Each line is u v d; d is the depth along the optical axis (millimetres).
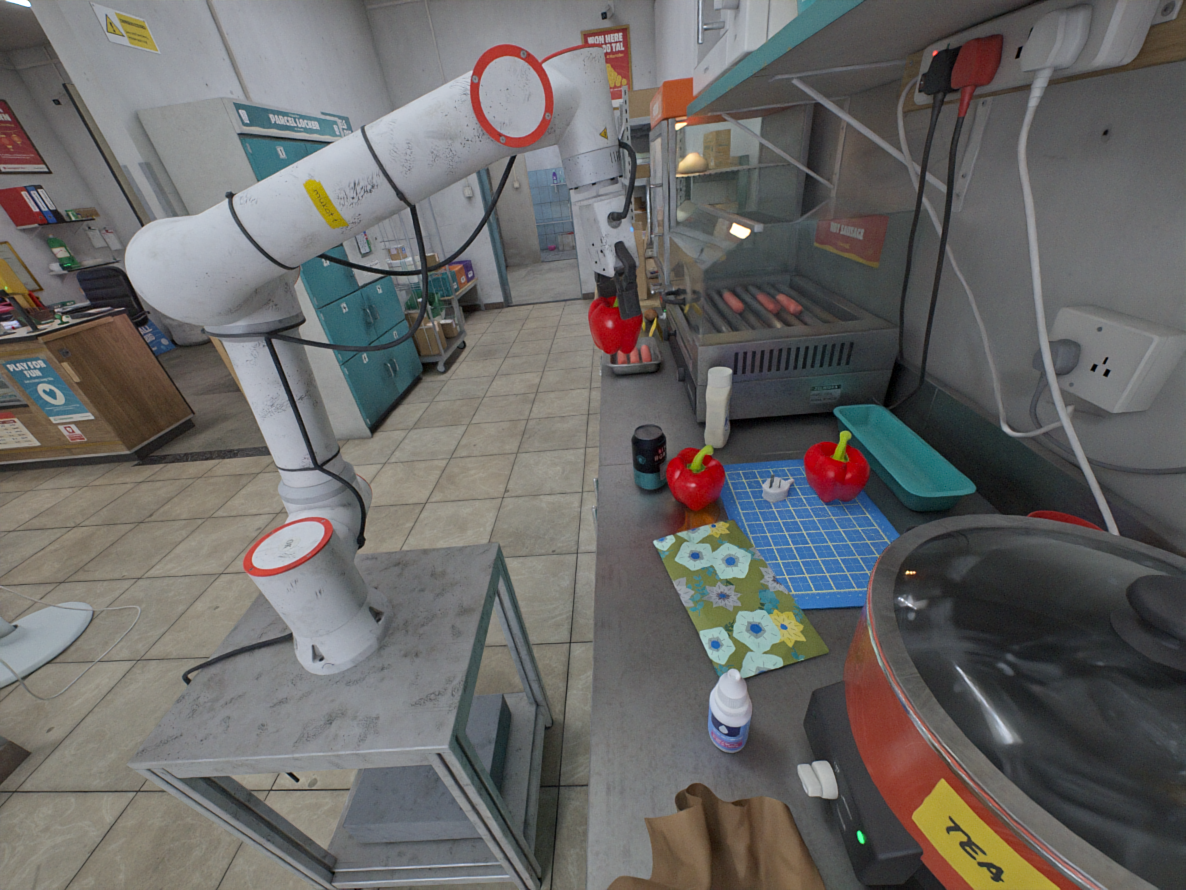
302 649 663
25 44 4080
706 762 396
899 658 273
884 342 785
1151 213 433
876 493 672
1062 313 498
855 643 342
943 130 696
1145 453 456
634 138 4454
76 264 4526
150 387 2995
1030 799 208
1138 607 230
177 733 619
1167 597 226
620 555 620
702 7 684
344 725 606
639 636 510
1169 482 437
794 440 818
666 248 1208
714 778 385
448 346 3794
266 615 786
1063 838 196
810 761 388
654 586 568
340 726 605
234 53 2468
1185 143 402
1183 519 427
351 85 3668
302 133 2370
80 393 2613
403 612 761
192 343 5414
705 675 463
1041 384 515
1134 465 467
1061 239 525
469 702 658
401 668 671
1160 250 429
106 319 2746
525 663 1048
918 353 800
